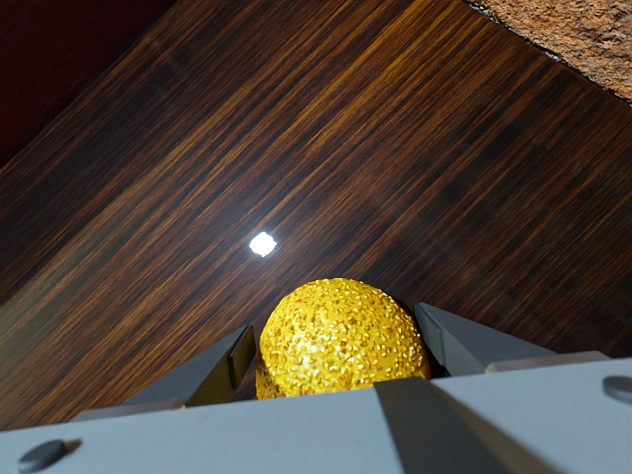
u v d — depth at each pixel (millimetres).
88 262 192
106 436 61
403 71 180
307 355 125
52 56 520
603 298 143
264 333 142
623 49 146
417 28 184
